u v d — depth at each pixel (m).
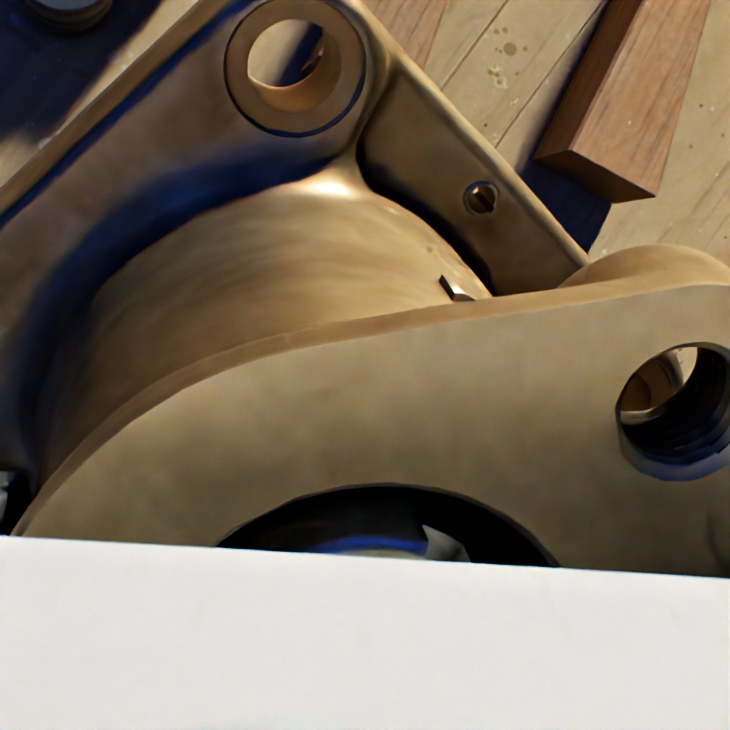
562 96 0.432
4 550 0.097
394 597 0.093
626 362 0.121
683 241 0.440
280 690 0.079
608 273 0.127
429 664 0.084
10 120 0.406
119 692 0.078
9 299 0.168
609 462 0.125
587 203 0.435
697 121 0.439
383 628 0.088
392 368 0.118
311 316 0.133
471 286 0.157
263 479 0.120
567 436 0.123
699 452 0.128
